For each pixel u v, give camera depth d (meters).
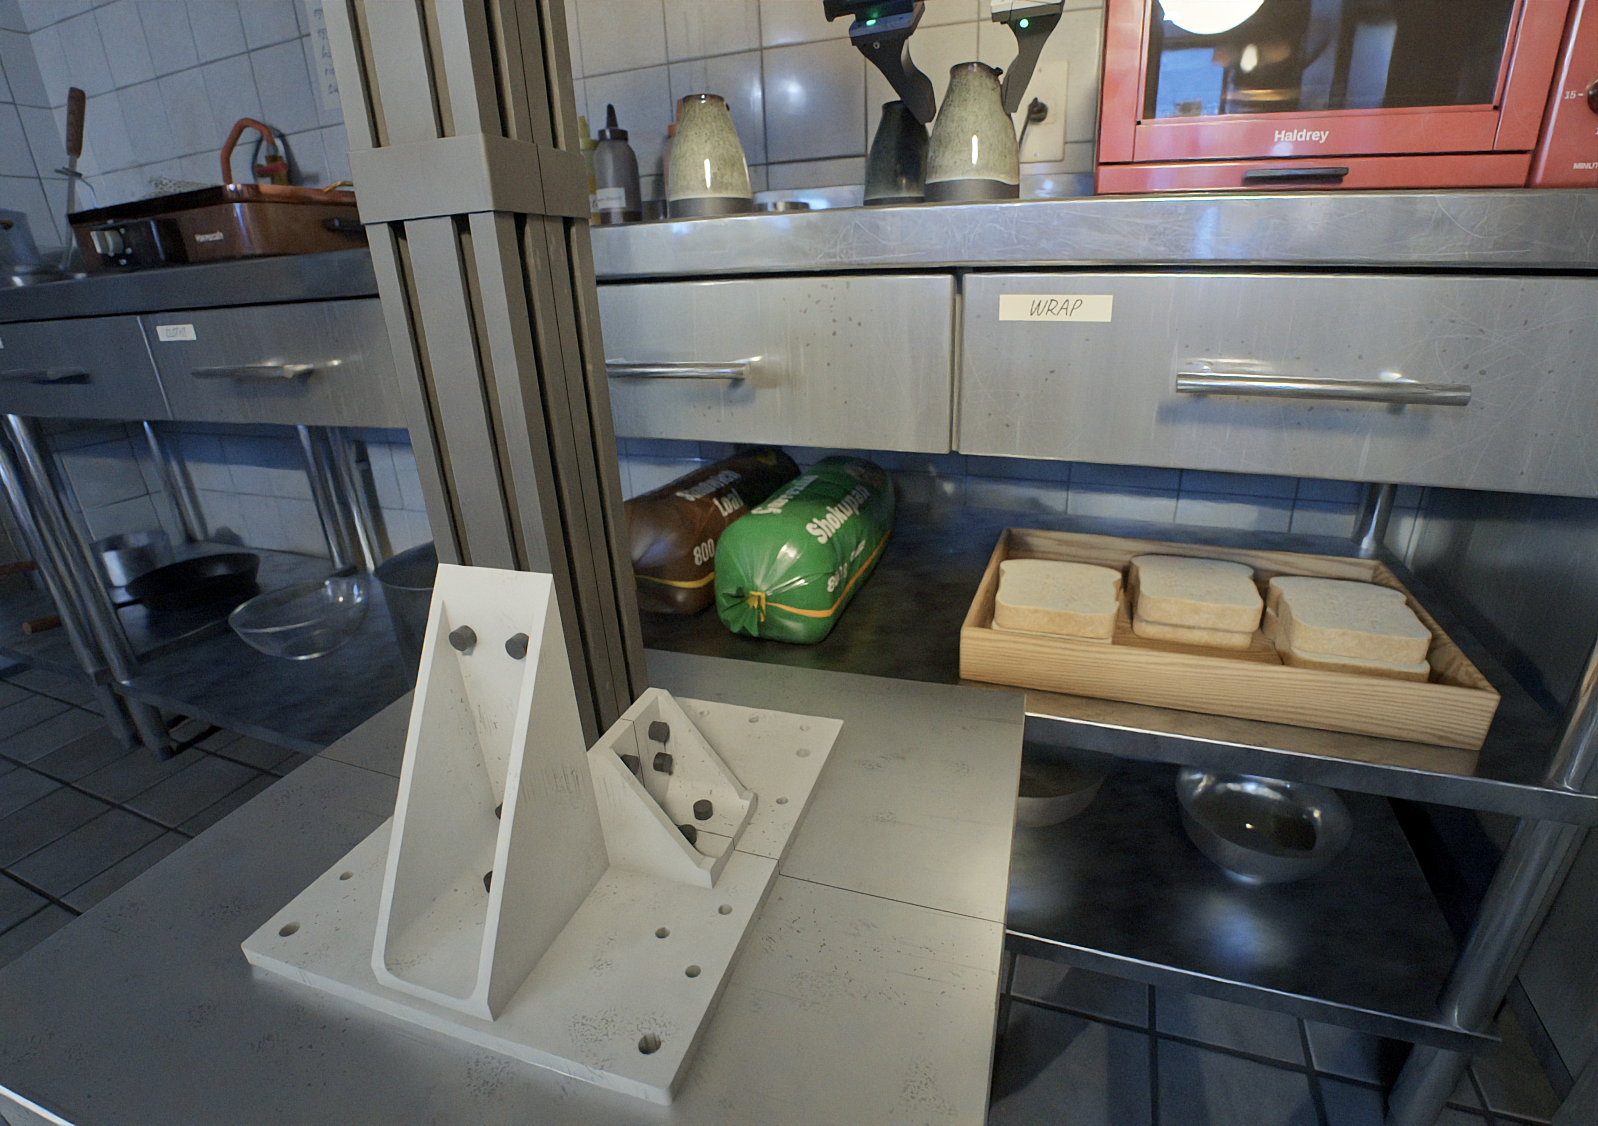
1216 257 0.411
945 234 0.458
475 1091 0.263
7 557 1.547
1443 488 0.877
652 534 0.721
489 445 0.286
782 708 0.510
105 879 0.968
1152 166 0.551
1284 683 0.546
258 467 1.708
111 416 0.865
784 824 0.387
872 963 0.316
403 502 1.570
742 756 0.444
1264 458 0.452
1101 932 0.675
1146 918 0.687
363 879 0.351
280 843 0.388
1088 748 0.583
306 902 0.337
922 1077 0.267
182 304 0.726
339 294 0.647
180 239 0.837
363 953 0.310
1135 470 1.036
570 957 0.309
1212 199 0.401
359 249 0.621
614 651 0.352
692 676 0.554
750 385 0.554
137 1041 0.279
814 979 0.309
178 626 1.359
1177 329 0.443
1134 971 0.649
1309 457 0.442
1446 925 0.656
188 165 1.439
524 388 0.274
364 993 0.293
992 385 0.494
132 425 1.753
